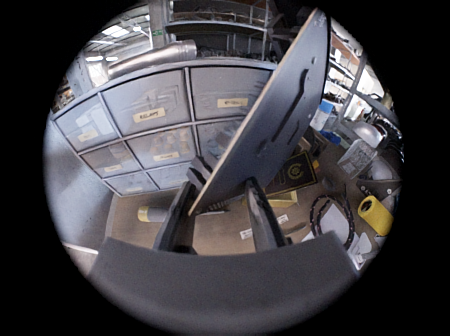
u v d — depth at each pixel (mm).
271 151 76
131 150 173
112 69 106
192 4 1399
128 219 215
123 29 2588
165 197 267
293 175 190
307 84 53
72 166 157
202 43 2414
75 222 129
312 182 155
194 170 70
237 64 121
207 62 112
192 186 83
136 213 229
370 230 155
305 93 59
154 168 215
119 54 4912
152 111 137
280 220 228
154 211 210
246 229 221
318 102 122
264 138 62
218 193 65
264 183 156
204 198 57
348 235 169
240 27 1134
